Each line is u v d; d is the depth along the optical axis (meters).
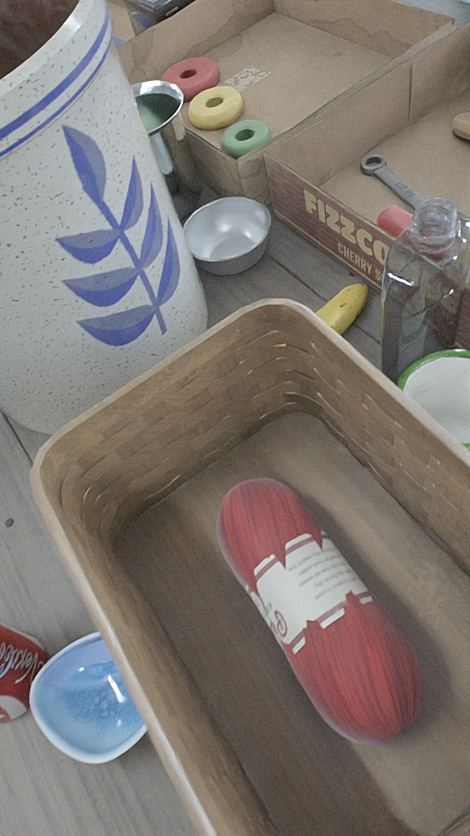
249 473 0.489
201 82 0.801
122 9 1.025
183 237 0.523
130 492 0.460
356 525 0.446
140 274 0.447
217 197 0.700
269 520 0.391
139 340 0.482
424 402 0.448
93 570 0.332
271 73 0.813
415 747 0.362
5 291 0.386
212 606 0.437
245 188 0.634
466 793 0.345
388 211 0.572
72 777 0.399
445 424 0.468
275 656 0.408
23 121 0.315
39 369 0.457
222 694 0.403
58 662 0.412
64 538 0.326
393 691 0.327
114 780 0.392
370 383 0.345
